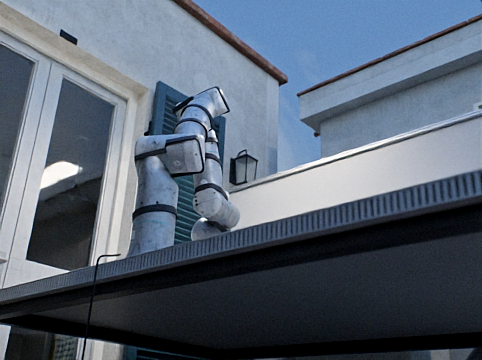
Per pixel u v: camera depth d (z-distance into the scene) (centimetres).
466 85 306.4
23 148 262.6
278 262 114.3
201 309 186.9
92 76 301.6
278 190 295.6
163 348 250.9
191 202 309.5
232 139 367.9
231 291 160.9
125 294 148.4
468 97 303.2
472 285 142.2
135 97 322.4
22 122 266.5
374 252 120.9
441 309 169.5
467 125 235.9
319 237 107.8
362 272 136.0
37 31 277.2
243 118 383.3
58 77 288.0
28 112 269.5
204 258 123.8
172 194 162.2
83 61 298.0
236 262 120.4
